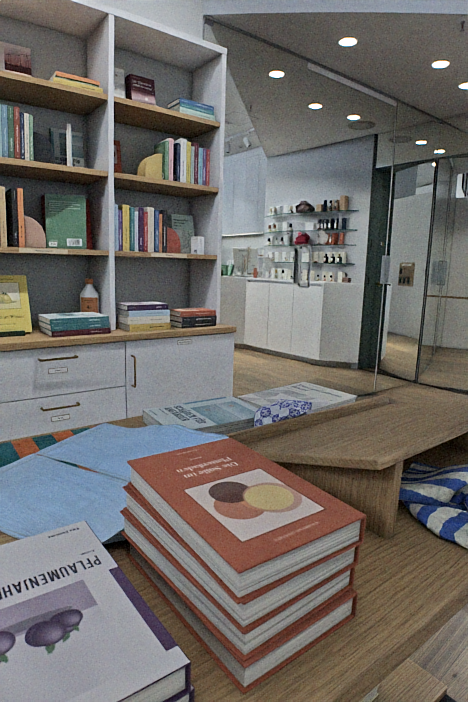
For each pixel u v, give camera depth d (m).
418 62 2.858
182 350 2.179
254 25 2.499
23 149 1.753
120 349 1.982
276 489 0.419
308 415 0.841
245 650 0.325
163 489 0.413
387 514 0.523
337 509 0.386
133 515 0.463
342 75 3.098
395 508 0.525
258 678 0.336
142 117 2.127
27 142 1.757
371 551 0.505
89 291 2.123
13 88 1.760
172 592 0.409
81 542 0.416
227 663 0.343
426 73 3.015
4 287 1.853
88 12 1.817
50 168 1.807
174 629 0.385
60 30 1.965
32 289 2.109
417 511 0.564
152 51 2.176
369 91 3.309
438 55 2.741
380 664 0.361
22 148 1.750
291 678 0.339
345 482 0.572
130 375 2.033
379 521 0.533
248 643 0.326
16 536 0.506
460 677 1.147
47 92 1.808
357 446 0.566
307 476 0.628
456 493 0.613
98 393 1.953
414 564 0.482
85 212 1.982
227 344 2.341
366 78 3.161
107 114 1.914
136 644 0.302
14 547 0.403
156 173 2.145
